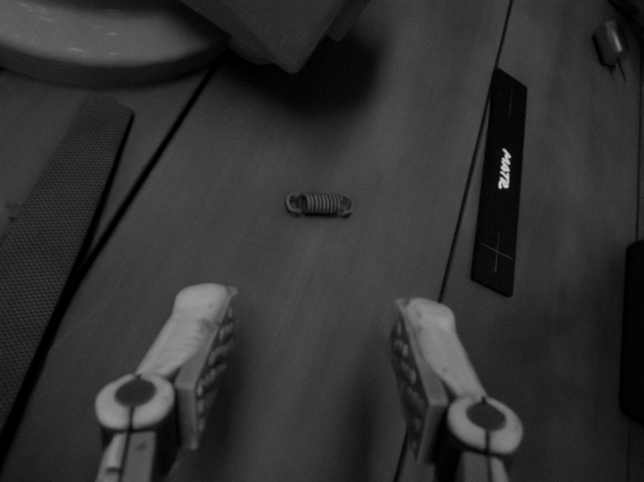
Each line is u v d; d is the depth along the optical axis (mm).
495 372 223
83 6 159
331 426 179
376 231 215
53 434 140
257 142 200
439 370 89
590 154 313
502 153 267
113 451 67
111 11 164
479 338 224
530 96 301
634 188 326
